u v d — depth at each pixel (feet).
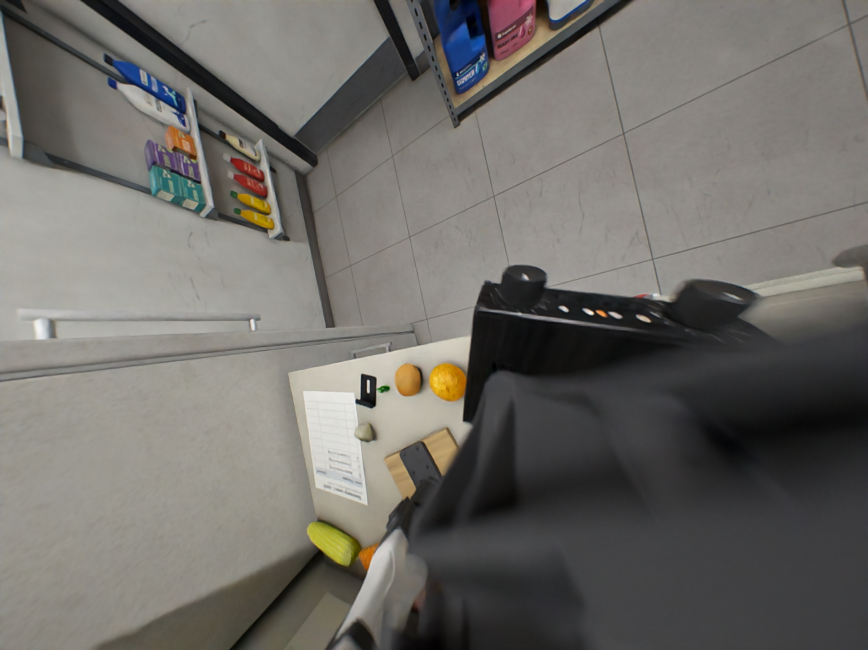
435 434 1.345
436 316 4.547
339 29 3.619
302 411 1.997
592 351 0.317
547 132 3.439
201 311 3.573
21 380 1.039
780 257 2.527
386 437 1.570
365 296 5.365
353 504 1.784
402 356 1.453
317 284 5.732
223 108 4.181
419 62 4.092
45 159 2.501
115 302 2.837
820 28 2.298
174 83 3.705
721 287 0.274
